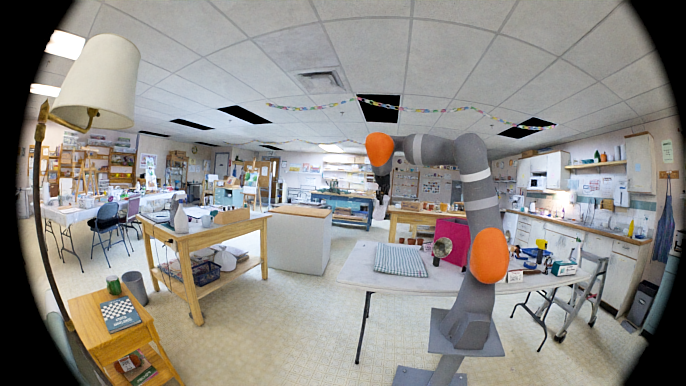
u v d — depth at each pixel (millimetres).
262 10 867
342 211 5450
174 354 649
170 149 5194
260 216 1917
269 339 1142
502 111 1987
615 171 1052
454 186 6836
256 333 1171
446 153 723
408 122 3176
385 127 3635
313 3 858
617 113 697
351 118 3270
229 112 2964
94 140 2140
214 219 1418
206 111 2787
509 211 3652
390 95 2220
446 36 1032
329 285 2144
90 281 628
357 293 2012
